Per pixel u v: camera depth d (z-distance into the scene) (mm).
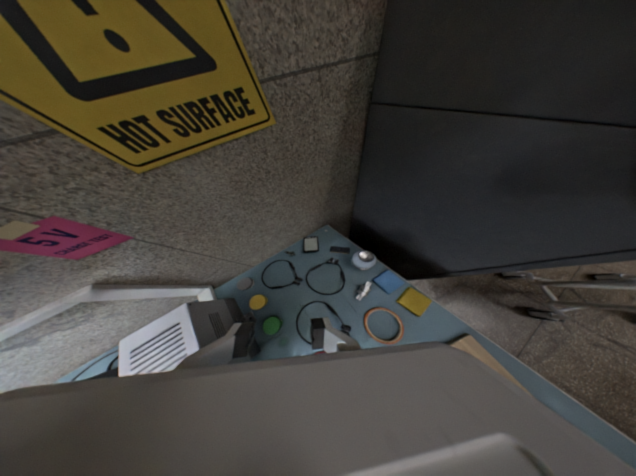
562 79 126
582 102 127
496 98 157
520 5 117
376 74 214
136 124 138
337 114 247
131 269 254
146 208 196
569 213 181
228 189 241
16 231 147
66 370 370
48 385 50
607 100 120
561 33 114
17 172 123
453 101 180
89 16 95
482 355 282
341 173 383
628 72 108
